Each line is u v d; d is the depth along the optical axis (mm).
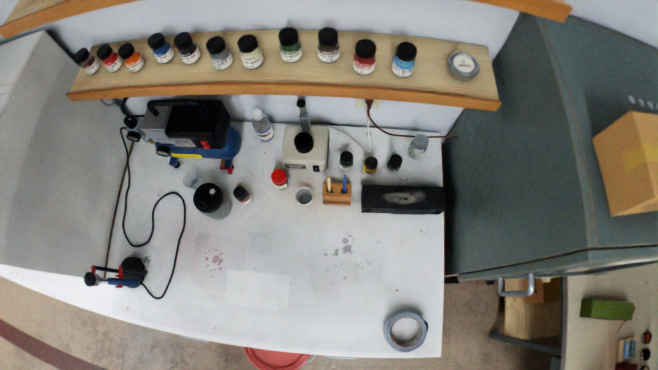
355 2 560
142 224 899
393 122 1002
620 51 466
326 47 570
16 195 494
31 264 532
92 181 782
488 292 1691
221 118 789
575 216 381
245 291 849
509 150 599
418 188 889
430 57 613
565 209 406
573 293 965
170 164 931
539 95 484
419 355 802
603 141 370
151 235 885
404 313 798
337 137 1004
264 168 967
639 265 580
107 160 849
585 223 357
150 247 877
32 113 525
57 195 636
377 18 597
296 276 868
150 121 741
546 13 349
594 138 389
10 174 473
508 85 601
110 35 609
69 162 678
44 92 555
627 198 325
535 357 1557
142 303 821
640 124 305
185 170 960
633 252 343
